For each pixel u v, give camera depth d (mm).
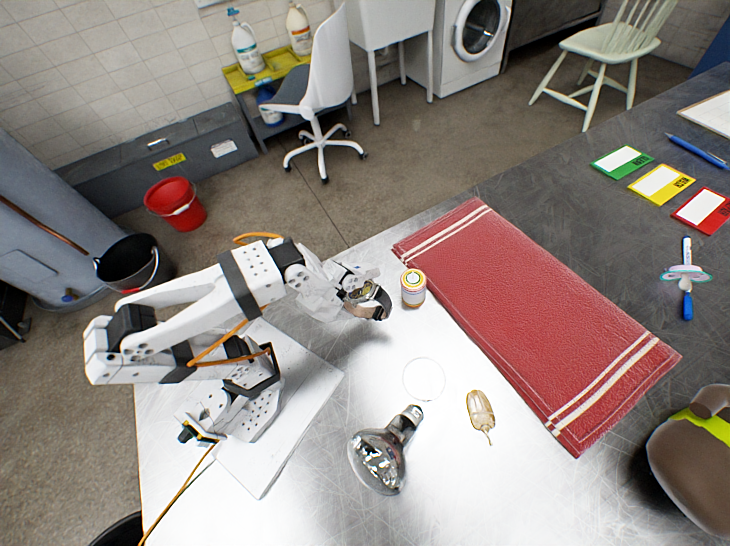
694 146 622
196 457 417
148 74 1974
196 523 375
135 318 242
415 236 574
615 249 520
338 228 1852
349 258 578
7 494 1236
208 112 2236
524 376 415
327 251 1762
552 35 2956
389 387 439
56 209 1489
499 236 553
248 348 365
